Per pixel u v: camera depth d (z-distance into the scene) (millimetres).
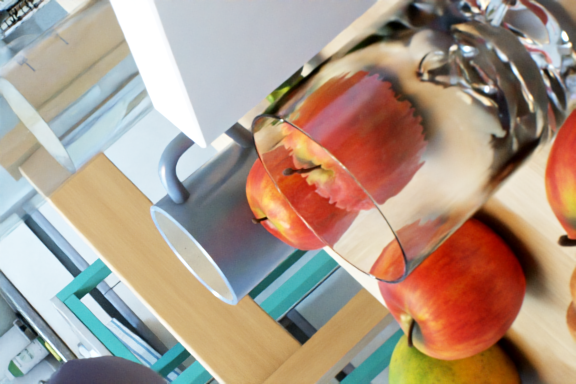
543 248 487
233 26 300
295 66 331
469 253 494
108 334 1953
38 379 2994
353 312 949
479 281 491
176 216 648
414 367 602
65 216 1083
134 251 1051
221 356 983
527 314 552
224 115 323
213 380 2381
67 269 2598
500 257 498
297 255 2363
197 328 1002
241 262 646
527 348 584
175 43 289
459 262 492
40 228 2656
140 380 89
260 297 2438
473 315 494
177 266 1032
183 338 1003
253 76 320
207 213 644
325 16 325
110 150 2661
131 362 92
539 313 539
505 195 481
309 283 1855
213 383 2378
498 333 504
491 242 500
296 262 2456
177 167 2608
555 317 527
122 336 2408
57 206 1088
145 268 1041
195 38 293
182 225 644
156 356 2375
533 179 451
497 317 498
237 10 297
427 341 510
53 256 2572
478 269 492
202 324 1002
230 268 644
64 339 2482
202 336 997
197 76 304
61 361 2964
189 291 1019
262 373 963
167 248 1042
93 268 2072
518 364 611
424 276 496
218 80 311
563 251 473
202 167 674
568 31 362
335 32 333
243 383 965
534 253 498
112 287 2515
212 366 982
